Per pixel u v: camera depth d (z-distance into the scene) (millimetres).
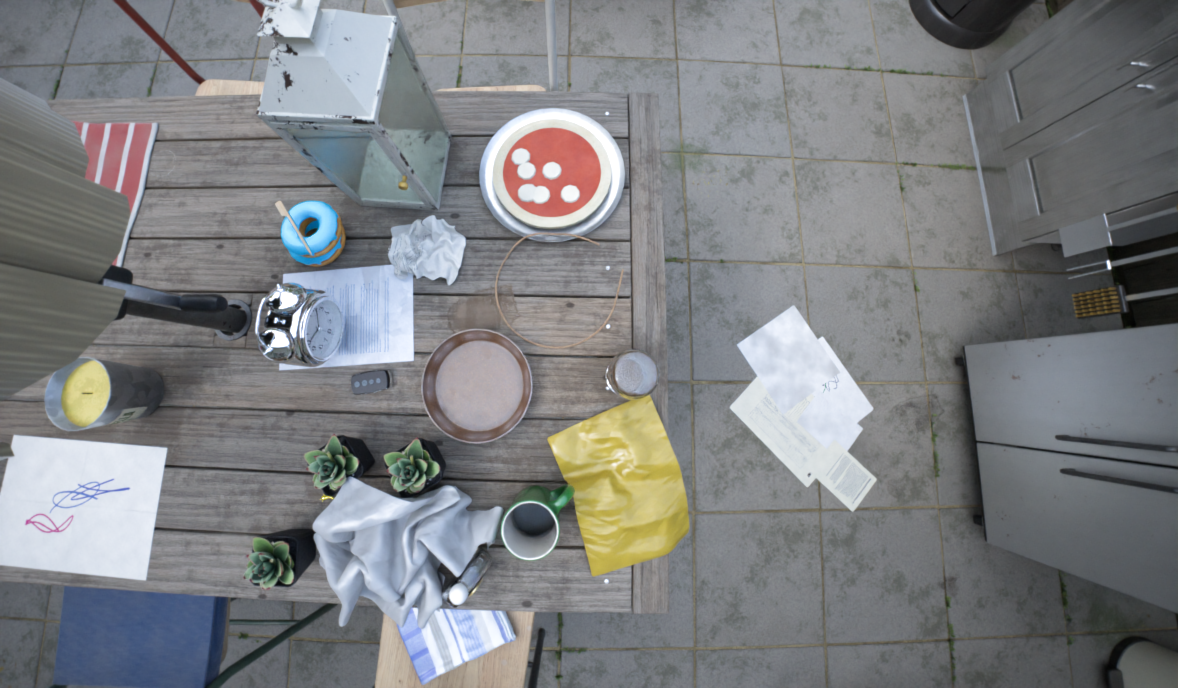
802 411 1367
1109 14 1067
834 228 1480
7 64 1579
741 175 1510
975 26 1540
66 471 614
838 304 1432
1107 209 1082
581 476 618
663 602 594
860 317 1425
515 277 674
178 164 705
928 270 1457
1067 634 1254
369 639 1237
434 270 661
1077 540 975
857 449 1348
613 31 1613
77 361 557
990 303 1439
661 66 1587
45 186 291
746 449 1346
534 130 703
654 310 667
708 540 1298
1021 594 1271
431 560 575
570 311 666
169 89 1559
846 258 1461
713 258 1455
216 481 615
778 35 1625
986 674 1229
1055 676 1227
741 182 1506
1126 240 1272
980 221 1494
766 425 1359
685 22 1626
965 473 1337
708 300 1429
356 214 691
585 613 1258
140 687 769
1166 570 811
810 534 1302
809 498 1321
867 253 1465
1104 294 910
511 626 838
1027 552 1091
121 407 565
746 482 1329
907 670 1231
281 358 522
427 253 672
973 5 1481
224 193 696
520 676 825
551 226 673
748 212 1486
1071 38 1160
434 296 668
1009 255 1472
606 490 597
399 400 640
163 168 704
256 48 1595
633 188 702
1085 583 1276
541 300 668
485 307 665
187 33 1604
